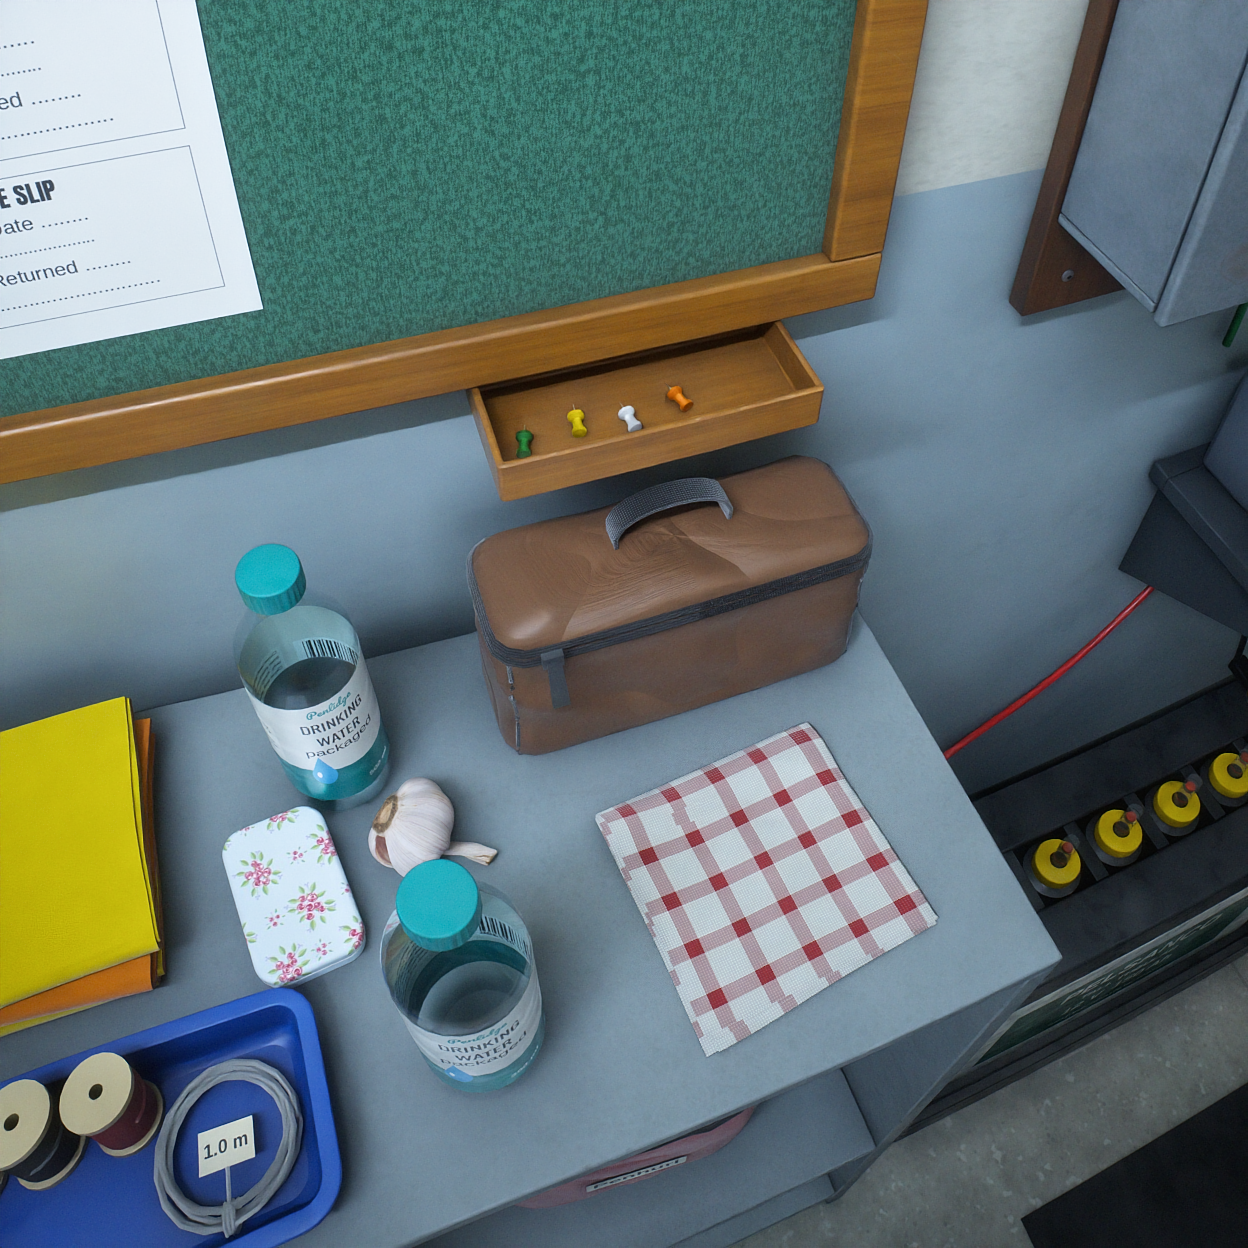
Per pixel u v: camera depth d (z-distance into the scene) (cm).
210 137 45.1
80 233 45.2
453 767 64.2
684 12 50.3
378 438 61.3
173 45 42.2
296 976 51.8
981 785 136.8
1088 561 105.9
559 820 61.9
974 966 55.6
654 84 52.1
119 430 50.6
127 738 59.1
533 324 56.8
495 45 47.8
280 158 47.1
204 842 58.8
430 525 67.1
